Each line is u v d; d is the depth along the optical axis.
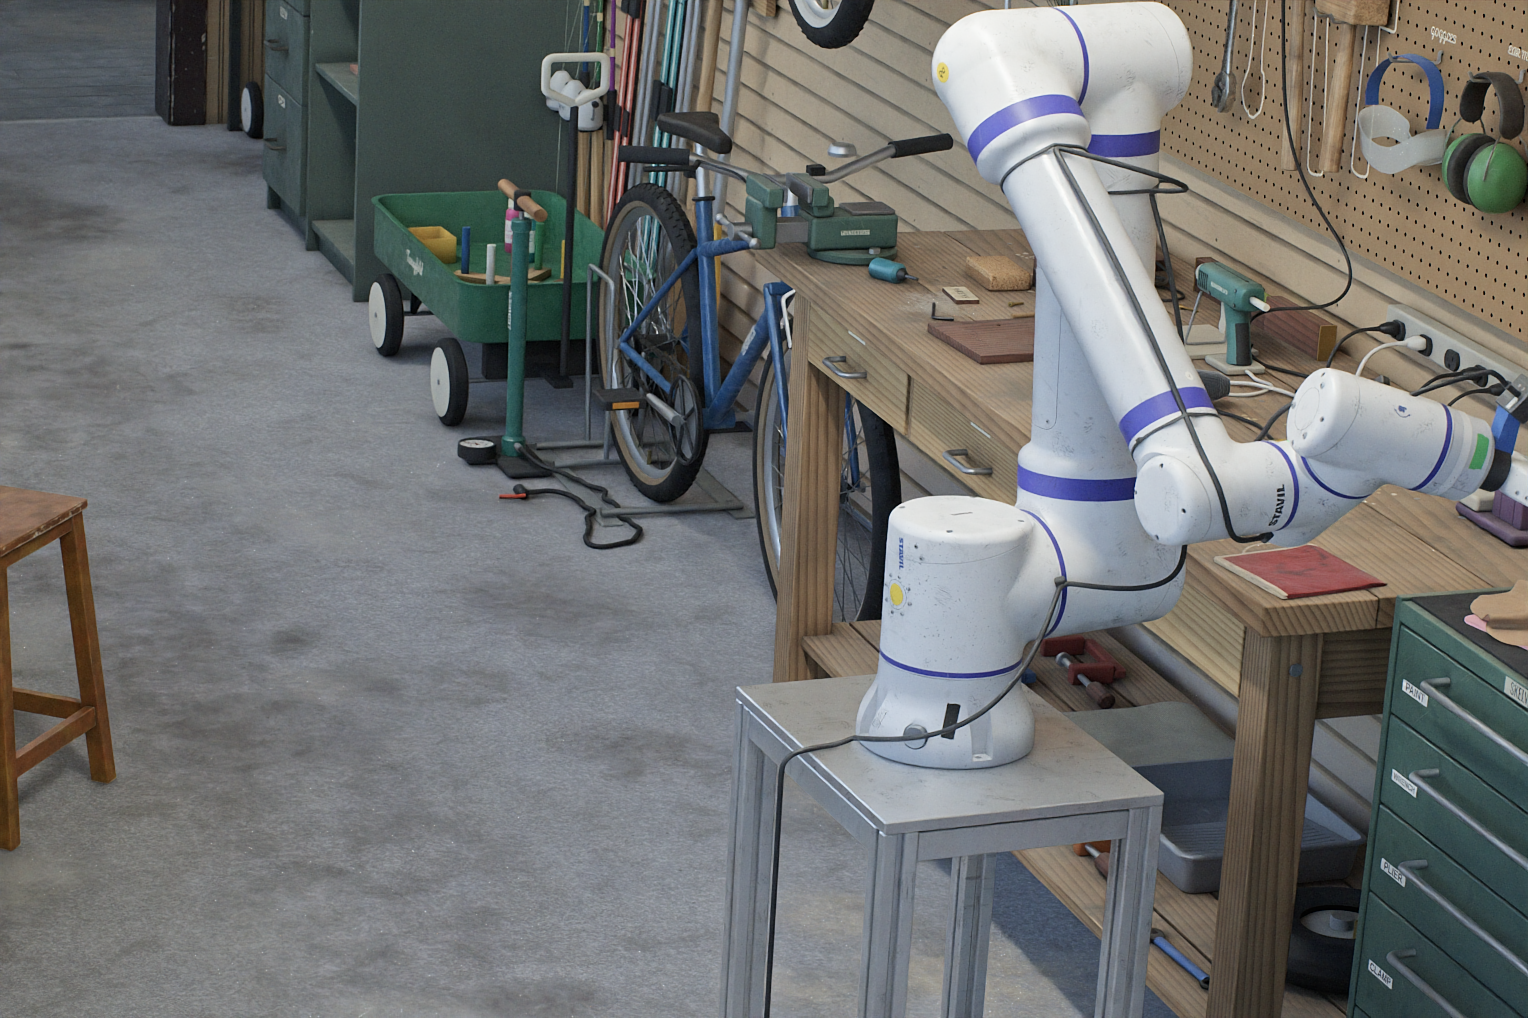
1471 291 5.228
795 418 6.161
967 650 4.350
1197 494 3.981
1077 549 4.400
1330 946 4.989
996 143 4.177
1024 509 4.442
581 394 8.353
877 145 7.384
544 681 6.664
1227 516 3.994
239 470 7.728
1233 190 5.964
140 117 10.797
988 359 5.483
